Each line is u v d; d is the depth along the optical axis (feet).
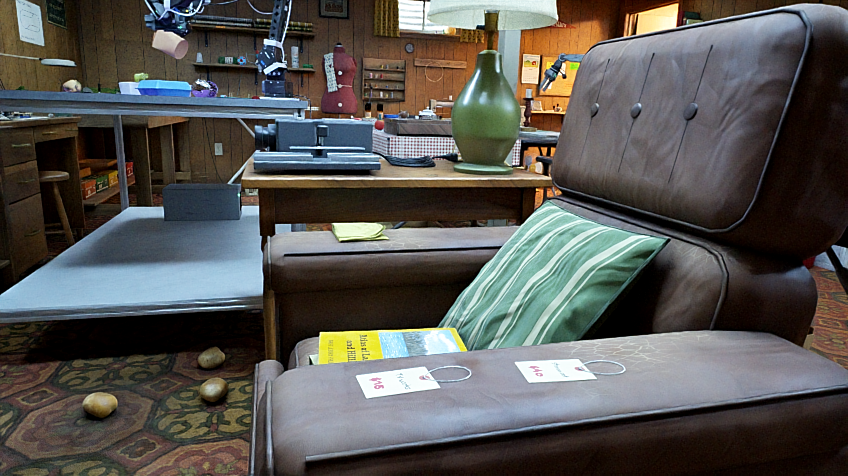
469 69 19.647
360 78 18.696
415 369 1.797
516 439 1.536
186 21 8.232
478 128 4.356
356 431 1.464
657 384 1.764
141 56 16.797
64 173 9.993
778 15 2.201
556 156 3.559
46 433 4.809
